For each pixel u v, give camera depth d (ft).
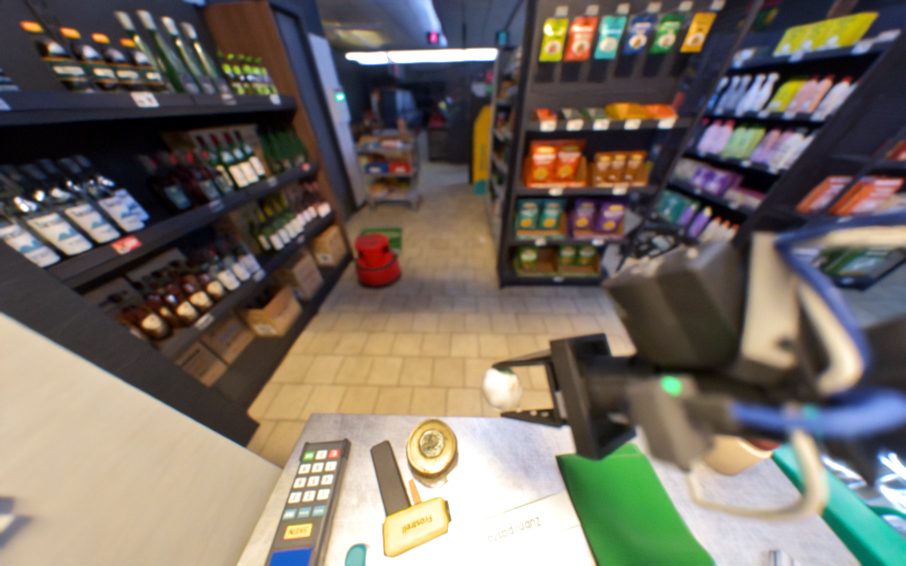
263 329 5.175
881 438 0.328
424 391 4.726
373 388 4.798
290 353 5.511
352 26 20.059
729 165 8.600
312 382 4.929
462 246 9.319
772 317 0.377
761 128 6.934
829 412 0.340
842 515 1.235
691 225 8.871
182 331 3.647
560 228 6.429
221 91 4.032
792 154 6.091
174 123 4.370
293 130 5.842
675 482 1.333
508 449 1.475
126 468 0.786
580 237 6.106
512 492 1.314
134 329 3.399
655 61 4.524
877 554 1.121
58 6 3.118
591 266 7.201
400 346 5.601
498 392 0.870
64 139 3.173
